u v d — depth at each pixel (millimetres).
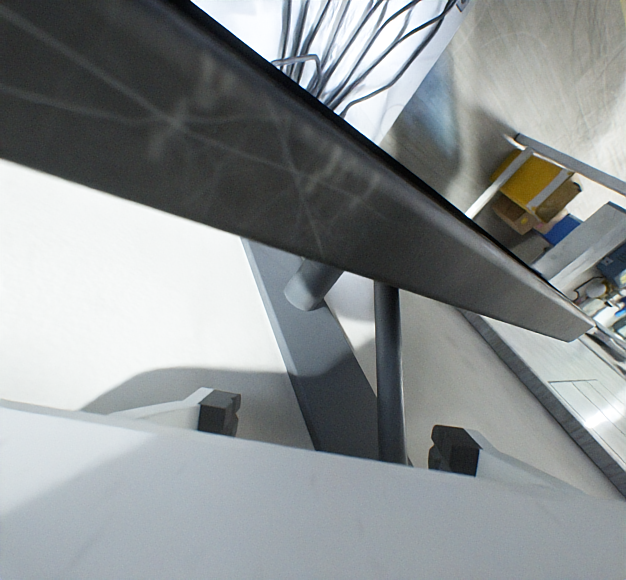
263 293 211
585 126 1849
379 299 163
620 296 1718
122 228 185
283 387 167
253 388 155
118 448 53
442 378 289
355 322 270
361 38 423
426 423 220
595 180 1397
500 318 132
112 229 180
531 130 1705
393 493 51
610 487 332
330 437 150
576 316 178
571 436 374
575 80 1576
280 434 145
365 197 58
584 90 1646
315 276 204
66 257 148
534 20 1275
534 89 1519
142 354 134
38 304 124
